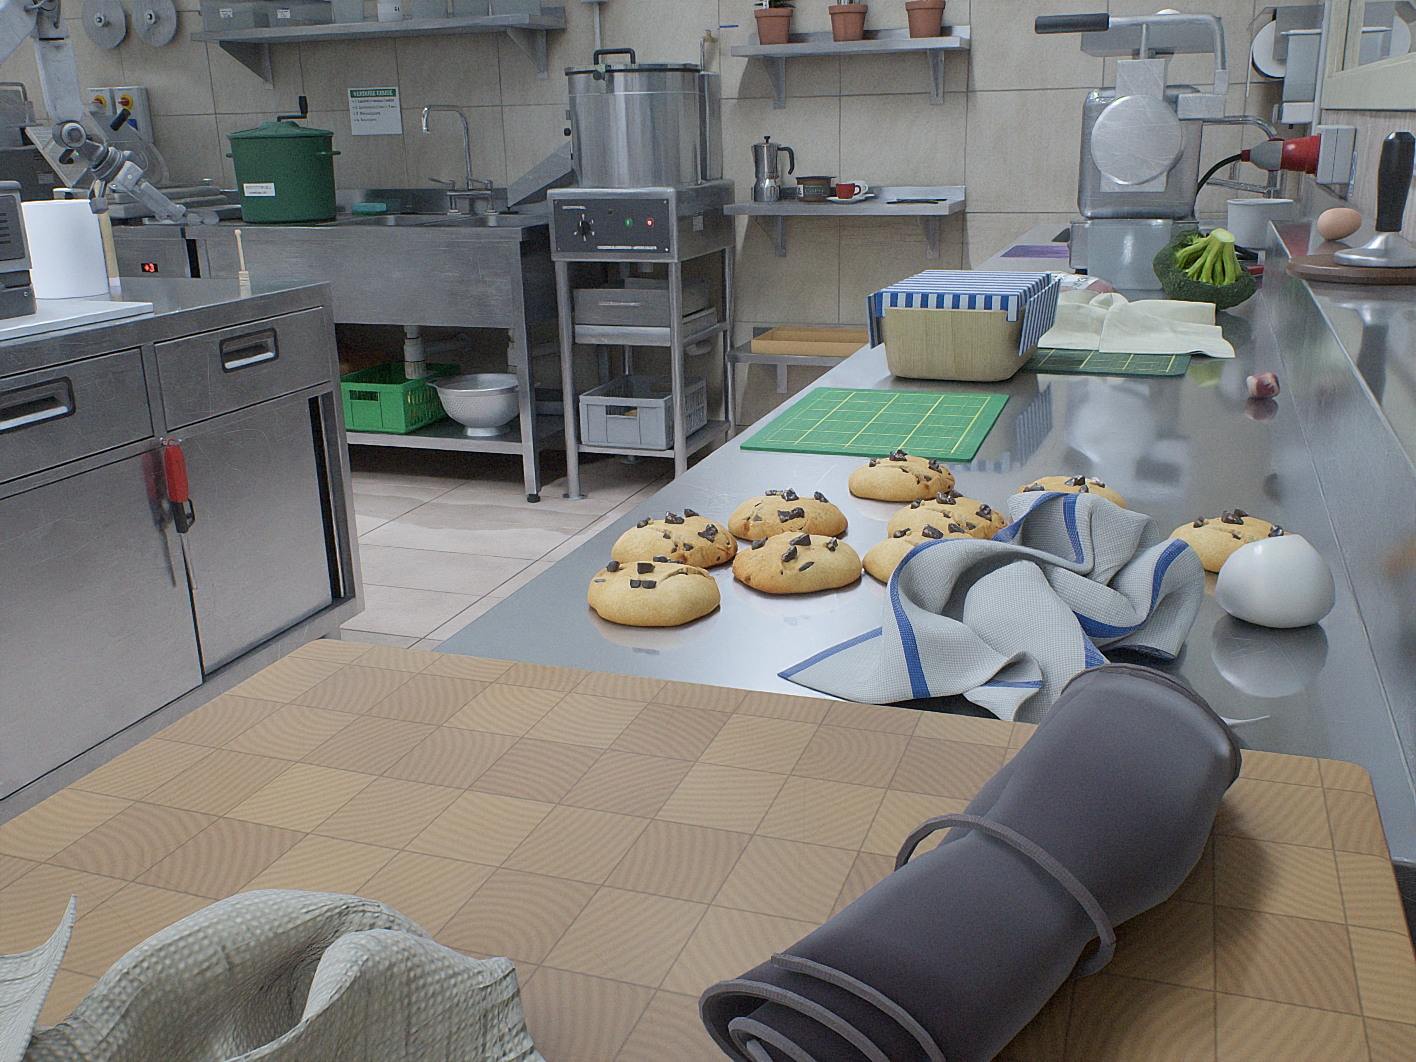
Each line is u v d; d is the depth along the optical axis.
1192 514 1.034
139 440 2.306
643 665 0.773
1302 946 0.417
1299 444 1.240
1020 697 0.670
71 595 2.184
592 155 4.040
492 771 0.545
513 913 0.447
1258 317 1.991
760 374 4.687
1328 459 1.063
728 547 0.948
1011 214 4.247
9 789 2.097
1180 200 2.415
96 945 0.434
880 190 4.348
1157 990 0.399
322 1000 0.335
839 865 0.471
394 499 4.437
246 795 0.529
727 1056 0.376
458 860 0.480
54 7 2.355
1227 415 1.363
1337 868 0.459
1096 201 2.462
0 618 2.054
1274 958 0.412
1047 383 1.546
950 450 1.236
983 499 1.088
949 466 1.193
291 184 4.487
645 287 4.545
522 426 4.285
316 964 0.380
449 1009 0.360
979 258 4.321
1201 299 2.039
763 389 4.699
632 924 0.439
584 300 4.230
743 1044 0.352
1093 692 0.481
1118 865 0.400
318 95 4.938
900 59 4.220
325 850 0.489
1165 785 0.426
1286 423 1.323
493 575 3.664
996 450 1.245
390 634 3.260
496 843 0.491
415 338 4.693
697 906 0.448
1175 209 2.424
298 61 4.924
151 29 5.054
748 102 4.419
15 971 0.364
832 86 4.314
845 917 0.357
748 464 1.217
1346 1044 0.373
